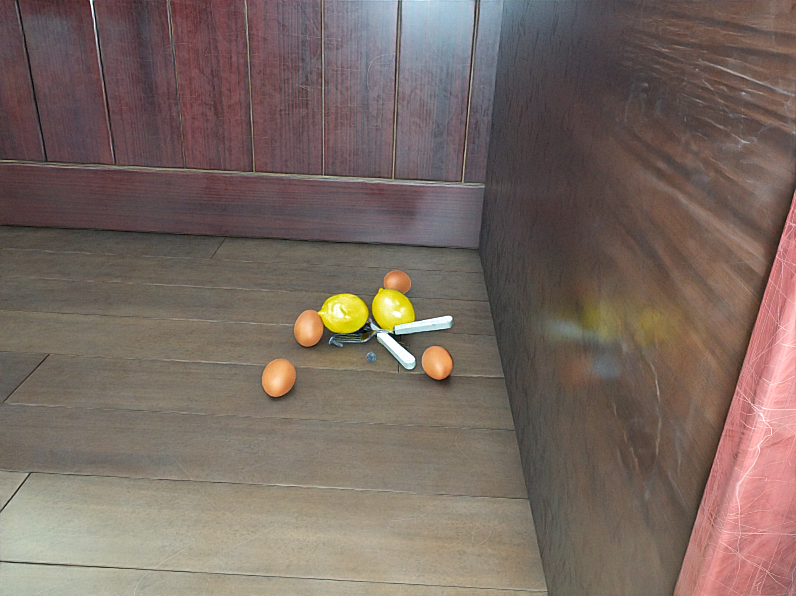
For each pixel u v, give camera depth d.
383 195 1.383
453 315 1.155
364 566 0.664
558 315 0.658
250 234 1.429
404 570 0.662
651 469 0.398
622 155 0.483
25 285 1.190
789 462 0.223
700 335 0.341
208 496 0.742
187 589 0.632
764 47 0.293
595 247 0.540
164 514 0.715
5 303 1.127
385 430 0.861
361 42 1.261
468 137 1.330
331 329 1.043
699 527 0.253
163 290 1.195
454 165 1.354
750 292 0.294
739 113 0.312
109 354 0.997
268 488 0.757
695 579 0.254
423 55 1.267
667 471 0.374
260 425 0.859
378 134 1.332
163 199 1.402
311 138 1.340
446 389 0.951
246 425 0.858
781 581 0.246
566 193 0.650
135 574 0.644
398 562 0.671
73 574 0.641
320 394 0.927
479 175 1.361
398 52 1.273
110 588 0.629
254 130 1.337
